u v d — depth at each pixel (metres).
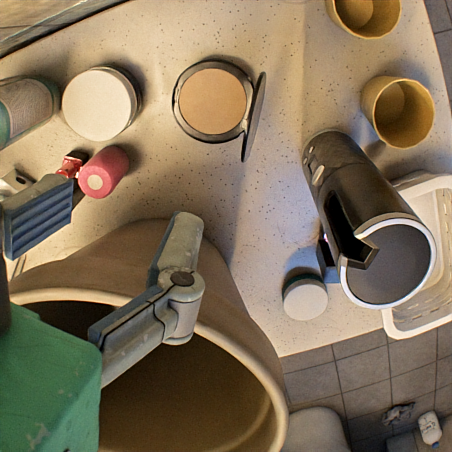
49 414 0.070
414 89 0.353
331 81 0.398
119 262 0.278
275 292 0.471
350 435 1.552
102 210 0.464
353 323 0.474
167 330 0.133
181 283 0.138
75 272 0.264
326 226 0.279
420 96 0.349
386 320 0.401
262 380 0.250
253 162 0.430
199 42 0.402
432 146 0.403
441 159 0.406
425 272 0.225
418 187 0.357
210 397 0.391
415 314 0.420
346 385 1.455
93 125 0.392
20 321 0.091
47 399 0.073
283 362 1.441
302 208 0.439
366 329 0.476
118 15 0.402
